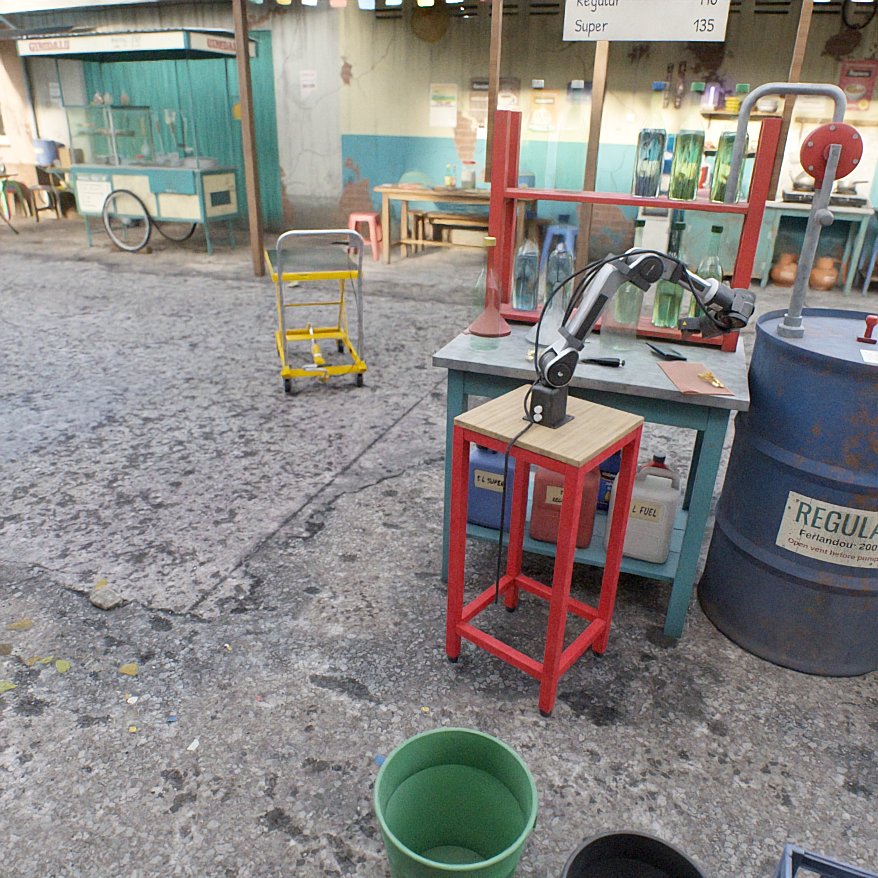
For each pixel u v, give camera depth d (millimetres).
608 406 1786
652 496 1946
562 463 1427
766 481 1776
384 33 7279
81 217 9670
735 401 1635
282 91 7925
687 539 1852
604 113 6849
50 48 6542
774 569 1803
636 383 1710
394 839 1087
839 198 5996
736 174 1690
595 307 1468
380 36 7305
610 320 2122
